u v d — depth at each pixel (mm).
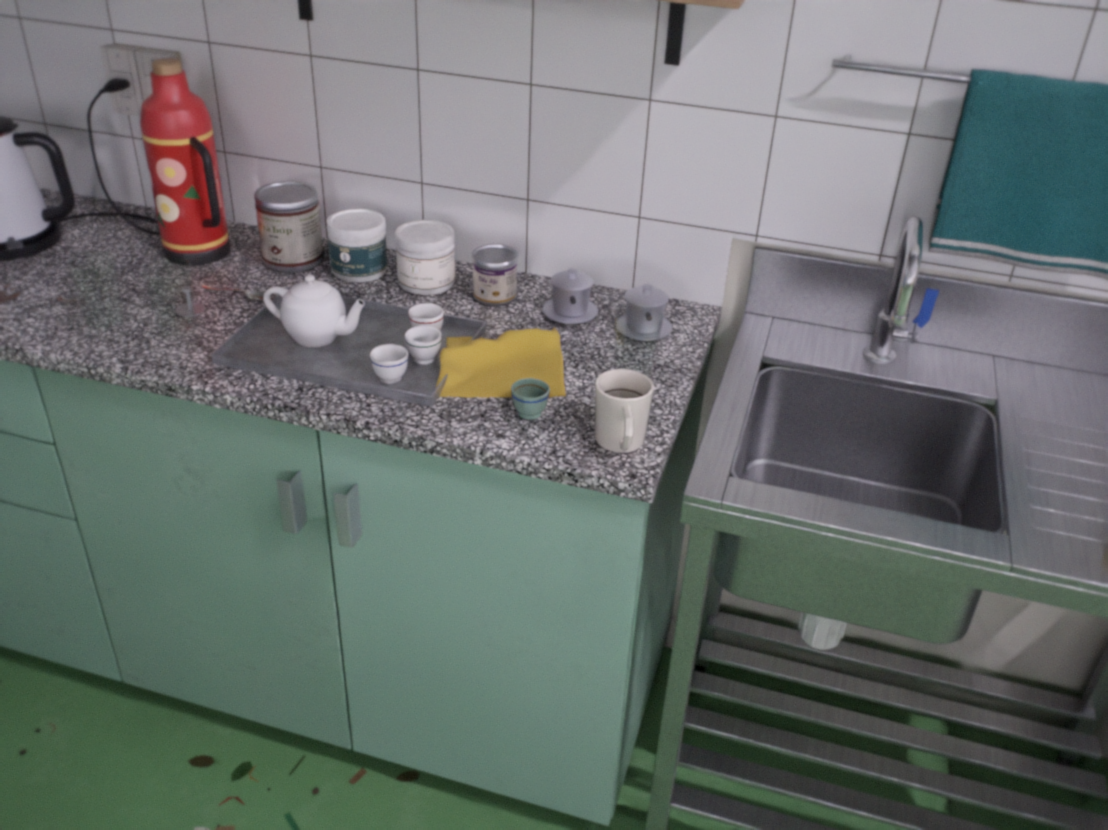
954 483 1675
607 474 1389
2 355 1616
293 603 1757
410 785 1974
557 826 1913
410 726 1842
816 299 1735
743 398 1558
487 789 1873
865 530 1312
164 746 2027
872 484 1724
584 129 1706
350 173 1883
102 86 1944
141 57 1840
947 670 2026
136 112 1905
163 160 1747
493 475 1470
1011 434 1505
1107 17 1400
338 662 1807
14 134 1795
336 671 1822
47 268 1825
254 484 1629
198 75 1870
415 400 1508
